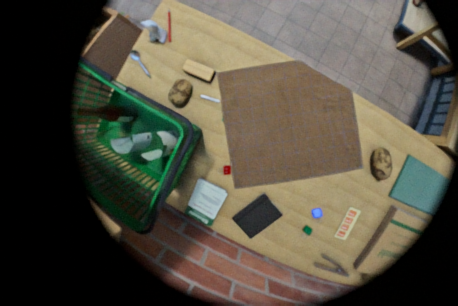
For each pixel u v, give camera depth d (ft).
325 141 1.967
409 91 4.450
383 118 1.978
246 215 1.910
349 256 1.944
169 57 1.996
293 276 1.870
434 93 4.449
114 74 2.567
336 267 1.941
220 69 1.991
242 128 1.973
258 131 1.973
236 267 1.642
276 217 1.909
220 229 1.954
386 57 4.469
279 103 1.979
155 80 1.990
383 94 4.449
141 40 2.001
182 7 2.008
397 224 1.821
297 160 1.964
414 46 4.476
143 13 4.505
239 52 1.995
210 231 1.976
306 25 4.488
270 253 1.947
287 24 4.489
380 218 1.953
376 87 4.453
